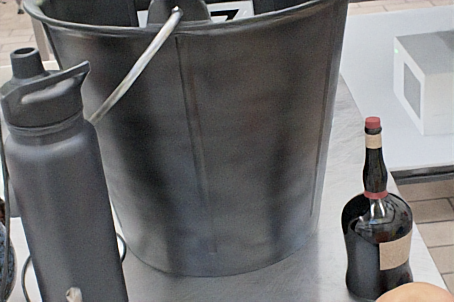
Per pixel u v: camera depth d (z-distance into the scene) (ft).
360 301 2.250
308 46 2.075
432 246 7.178
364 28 10.401
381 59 9.349
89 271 2.047
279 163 2.227
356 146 3.107
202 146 2.113
